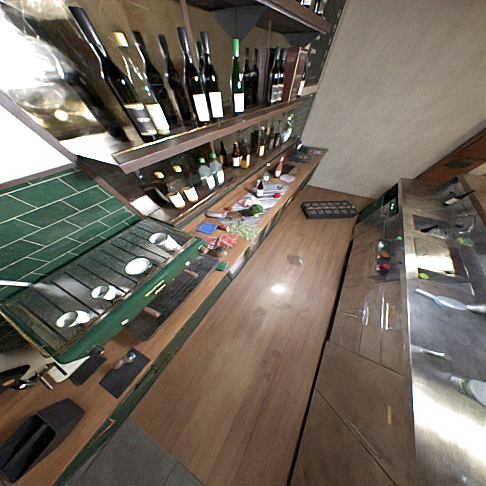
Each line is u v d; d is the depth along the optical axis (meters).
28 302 0.493
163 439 1.054
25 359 0.536
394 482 0.560
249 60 0.851
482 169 2.013
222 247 1.046
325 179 3.067
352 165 2.629
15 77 0.344
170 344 0.943
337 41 1.617
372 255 1.355
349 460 0.718
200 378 1.262
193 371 1.291
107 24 0.406
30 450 0.513
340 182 2.991
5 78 0.335
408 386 0.666
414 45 1.462
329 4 1.191
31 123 0.391
